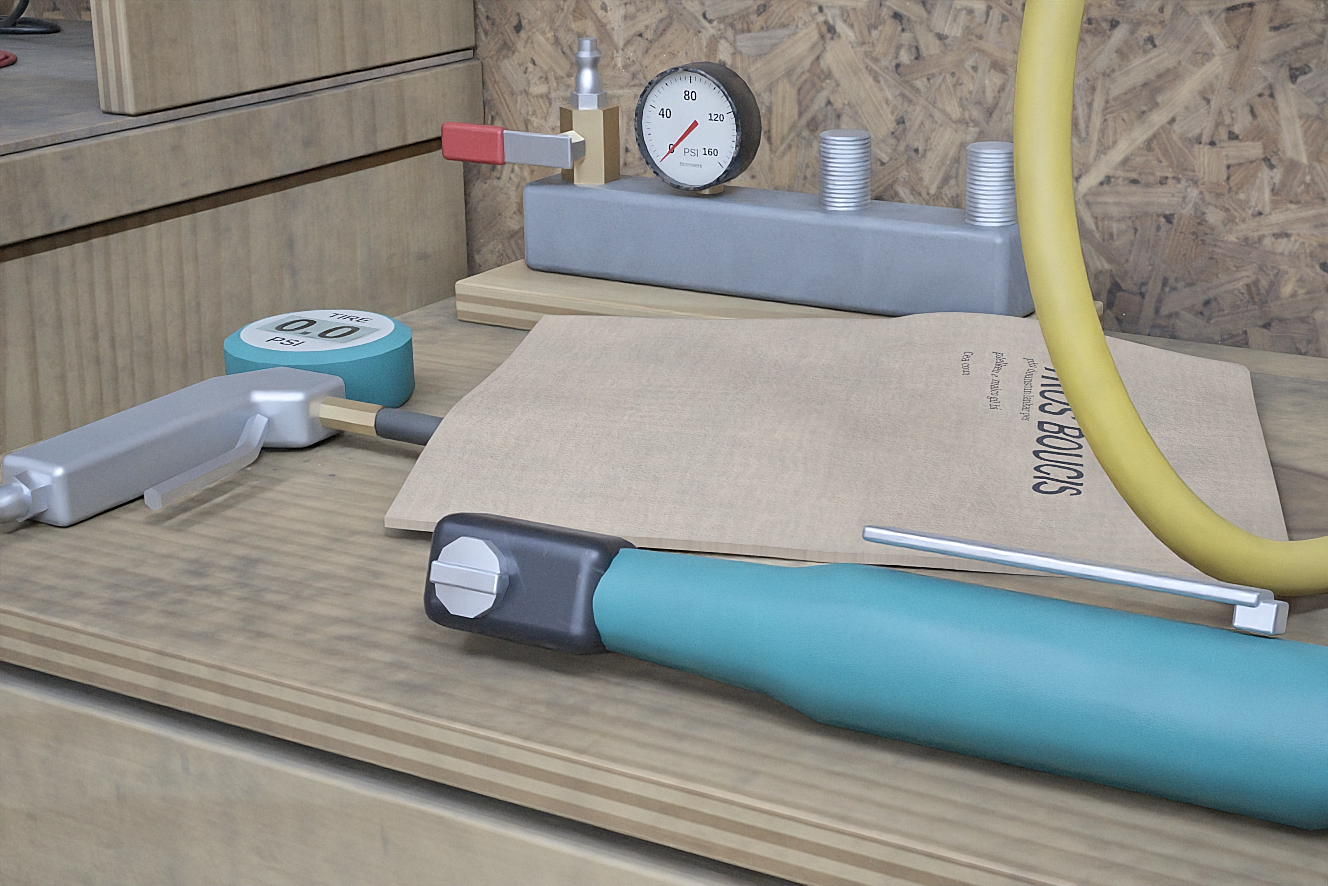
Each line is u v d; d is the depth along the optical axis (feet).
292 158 3.163
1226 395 2.684
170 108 2.964
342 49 3.231
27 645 2.132
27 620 2.122
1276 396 2.750
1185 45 2.921
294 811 1.986
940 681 1.728
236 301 3.145
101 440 2.395
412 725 1.889
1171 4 2.916
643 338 2.814
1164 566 2.158
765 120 3.283
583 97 3.119
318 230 3.274
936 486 2.347
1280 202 2.910
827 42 3.195
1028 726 1.698
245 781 2.010
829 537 2.238
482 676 1.957
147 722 2.071
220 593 2.159
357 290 3.373
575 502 2.302
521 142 3.113
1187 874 1.600
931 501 2.312
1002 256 2.803
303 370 2.632
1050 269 1.903
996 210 2.827
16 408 2.822
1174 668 1.652
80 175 2.822
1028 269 1.921
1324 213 2.883
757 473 2.360
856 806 1.709
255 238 3.159
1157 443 2.514
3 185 2.717
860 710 1.777
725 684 1.933
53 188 2.786
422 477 2.352
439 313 3.213
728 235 3.003
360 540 2.298
